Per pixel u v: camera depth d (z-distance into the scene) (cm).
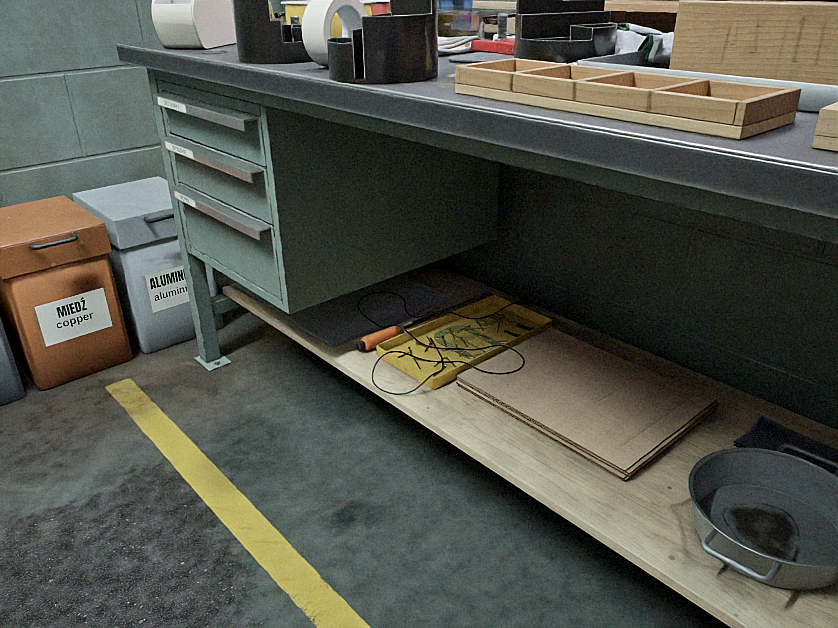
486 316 175.0
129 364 197.5
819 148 59.8
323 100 104.4
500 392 140.8
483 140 82.1
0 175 197.6
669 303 157.7
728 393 143.6
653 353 165.4
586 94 74.5
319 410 175.3
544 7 112.0
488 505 143.4
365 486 149.3
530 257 186.0
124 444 164.1
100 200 198.8
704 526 104.0
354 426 168.9
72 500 147.0
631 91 70.3
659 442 125.3
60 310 181.2
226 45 151.7
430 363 155.9
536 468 123.2
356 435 165.7
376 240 156.5
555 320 174.3
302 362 196.8
